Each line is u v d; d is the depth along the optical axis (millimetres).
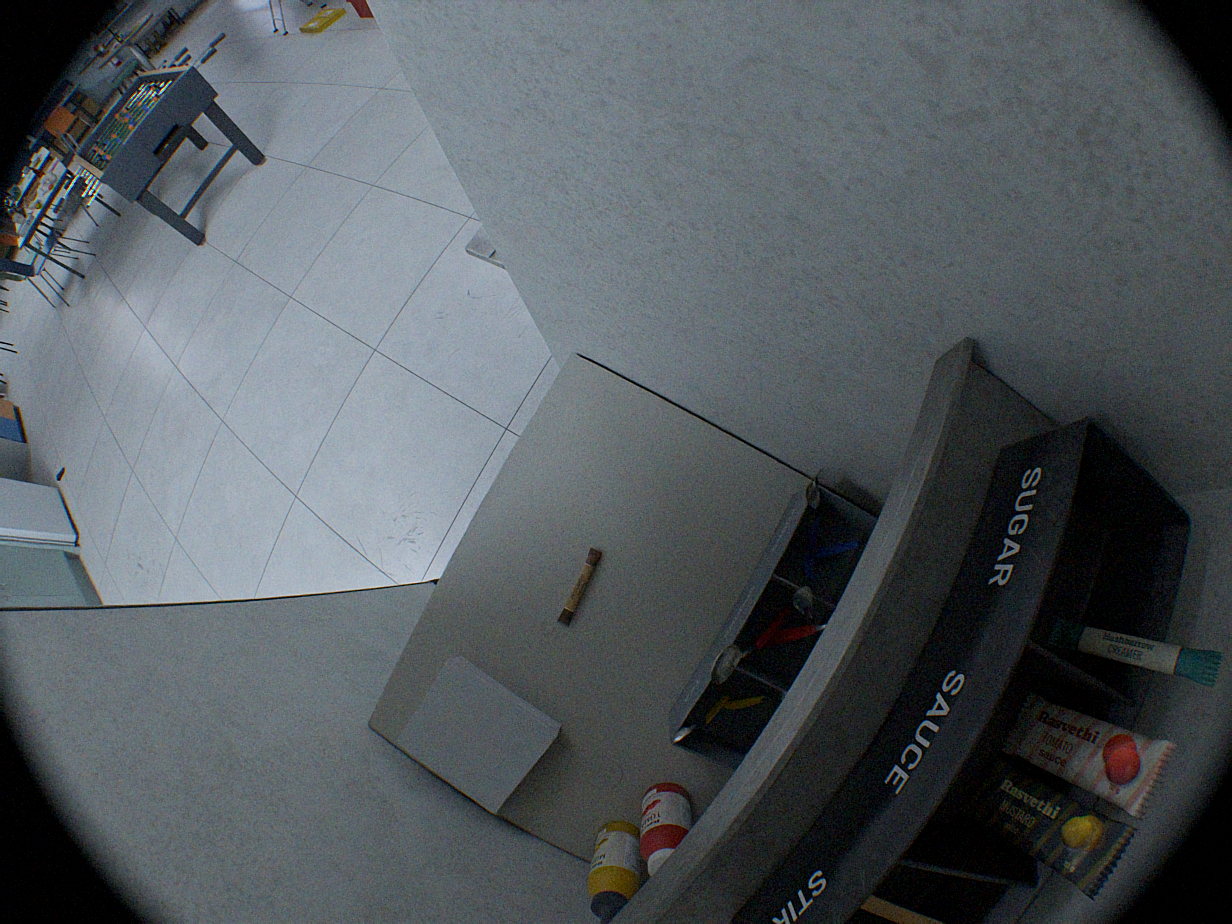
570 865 500
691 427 634
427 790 516
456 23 175
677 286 356
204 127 2312
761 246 257
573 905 416
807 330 312
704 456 625
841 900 121
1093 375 165
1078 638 164
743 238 259
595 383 653
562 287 475
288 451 1649
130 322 1930
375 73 2134
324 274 1806
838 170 174
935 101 114
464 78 221
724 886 175
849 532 591
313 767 418
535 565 610
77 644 264
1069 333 159
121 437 1760
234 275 1876
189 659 412
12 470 1746
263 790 327
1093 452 155
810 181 190
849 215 195
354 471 1614
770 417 505
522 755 523
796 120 161
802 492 559
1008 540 169
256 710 435
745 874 176
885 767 162
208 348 1798
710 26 134
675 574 599
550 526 619
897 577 203
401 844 387
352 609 909
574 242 370
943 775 126
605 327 521
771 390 440
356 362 1700
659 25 143
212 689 403
